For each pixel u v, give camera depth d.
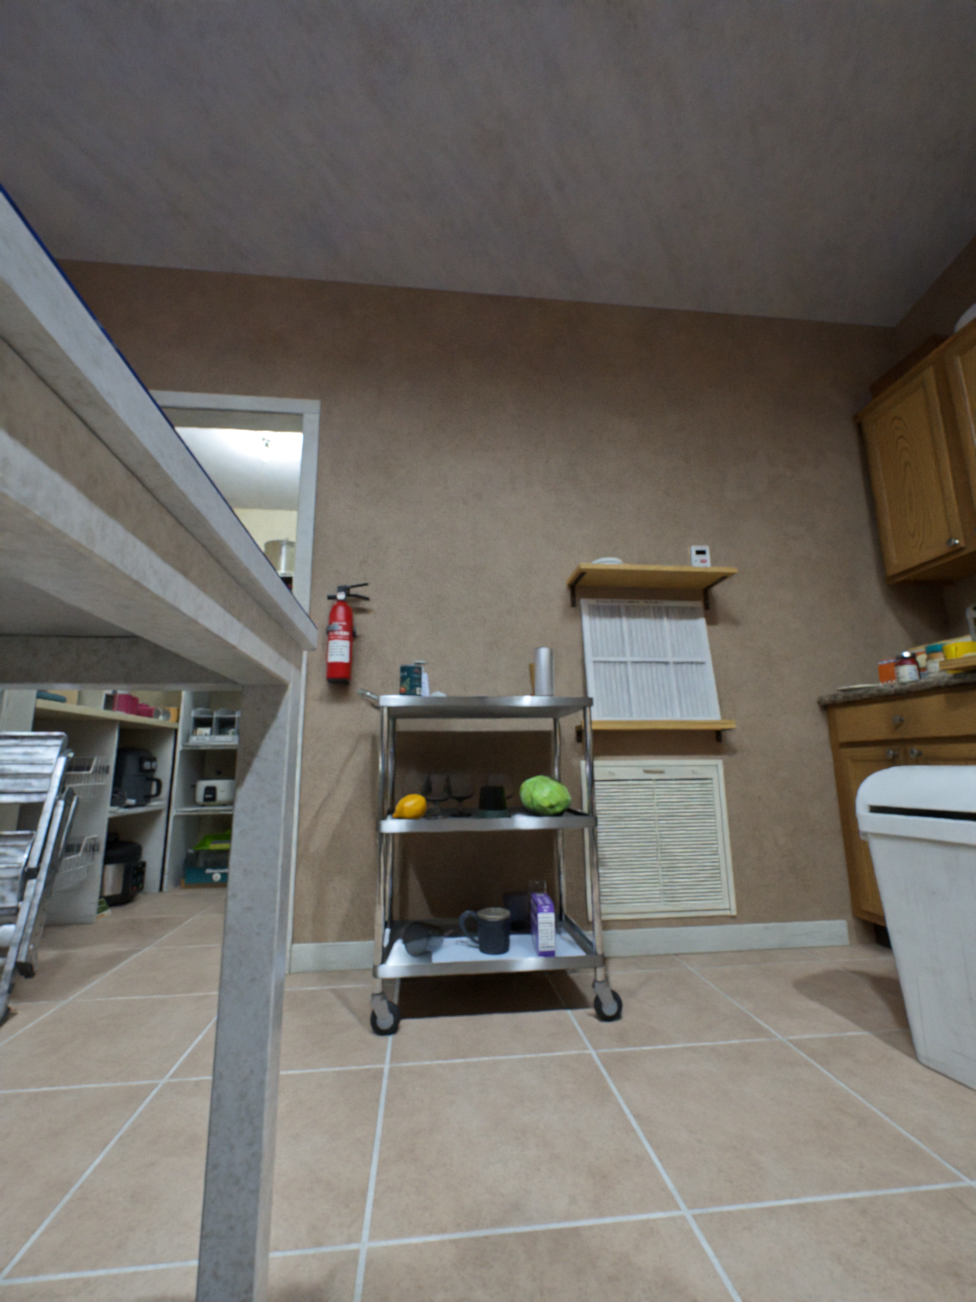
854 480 2.415
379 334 2.302
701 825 2.033
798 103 1.825
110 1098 1.123
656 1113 1.057
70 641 0.435
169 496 0.215
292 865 1.853
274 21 1.615
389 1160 0.939
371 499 2.155
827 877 2.057
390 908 1.785
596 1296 0.695
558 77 1.748
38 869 1.609
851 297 2.463
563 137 1.892
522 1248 0.765
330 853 1.888
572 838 1.985
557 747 1.945
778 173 2.010
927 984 1.201
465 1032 1.385
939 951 1.177
